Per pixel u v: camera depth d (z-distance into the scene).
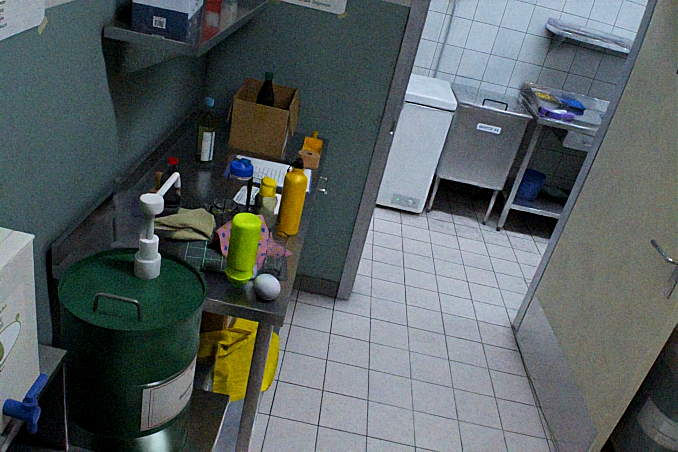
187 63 2.362
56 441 1.155
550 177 4.790
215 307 1.499
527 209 4.259
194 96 2.581
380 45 2.553
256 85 2.604
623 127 2.500
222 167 2.204
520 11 4.232
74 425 1.256
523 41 4.327
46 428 1.140
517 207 4.258
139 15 1.526
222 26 1.760
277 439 2.271
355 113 2.699
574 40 4.290
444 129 3.971
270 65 2.631
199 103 2.593
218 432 1.492
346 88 2.650
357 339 2.907
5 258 0.789
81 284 1.203
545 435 2.594
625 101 2.523
